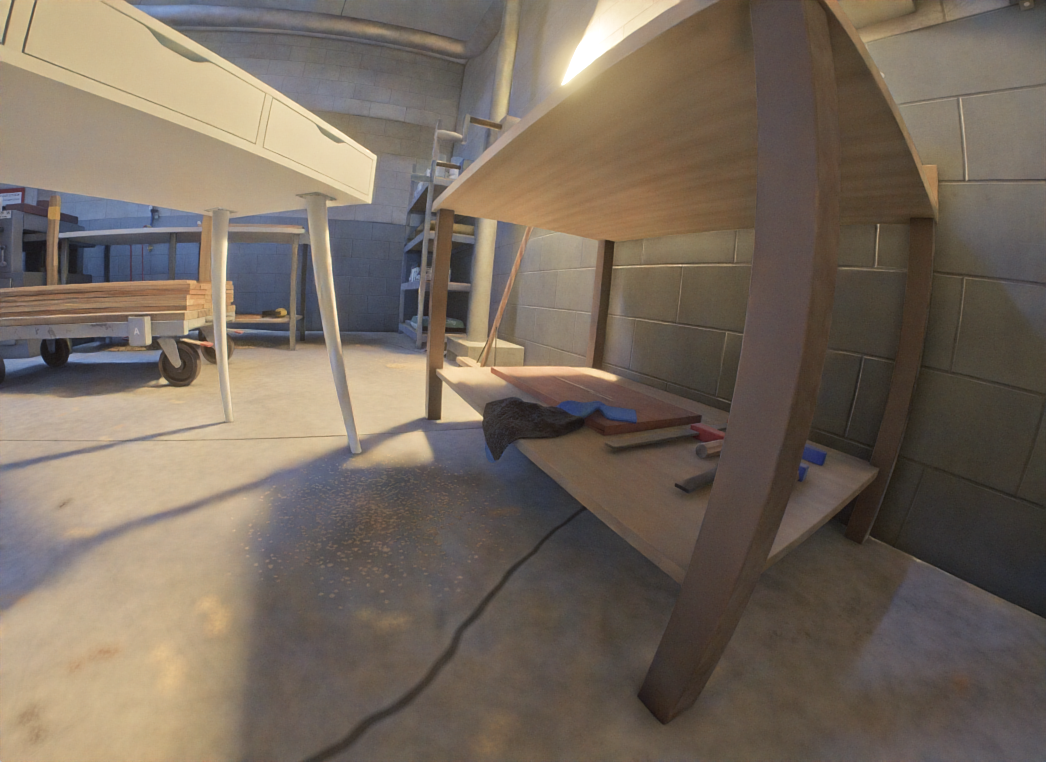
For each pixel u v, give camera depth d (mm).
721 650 285
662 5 1046
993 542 380
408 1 2406
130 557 365
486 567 554
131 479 551
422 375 1928
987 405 422
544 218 1161
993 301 403
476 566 554
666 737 276
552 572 556
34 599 213
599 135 524
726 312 1012
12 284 1118
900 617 382
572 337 1752
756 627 425
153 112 257
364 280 3734
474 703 315
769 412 232
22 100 137
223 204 709
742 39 243
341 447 932
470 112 3272
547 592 509
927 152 467
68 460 522
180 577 374
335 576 475
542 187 834
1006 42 251
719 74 309
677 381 1193
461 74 3587
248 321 2155
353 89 3121
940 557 473
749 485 244
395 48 3160
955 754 156
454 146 3764
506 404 742
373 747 243
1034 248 318
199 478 637
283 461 798
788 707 287
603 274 1436
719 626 258
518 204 1010
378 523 630
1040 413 327
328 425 1075
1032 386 342
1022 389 359
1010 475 370
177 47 252
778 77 192
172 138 329
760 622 434
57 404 776
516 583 524
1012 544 346
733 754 244
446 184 2680
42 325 789
